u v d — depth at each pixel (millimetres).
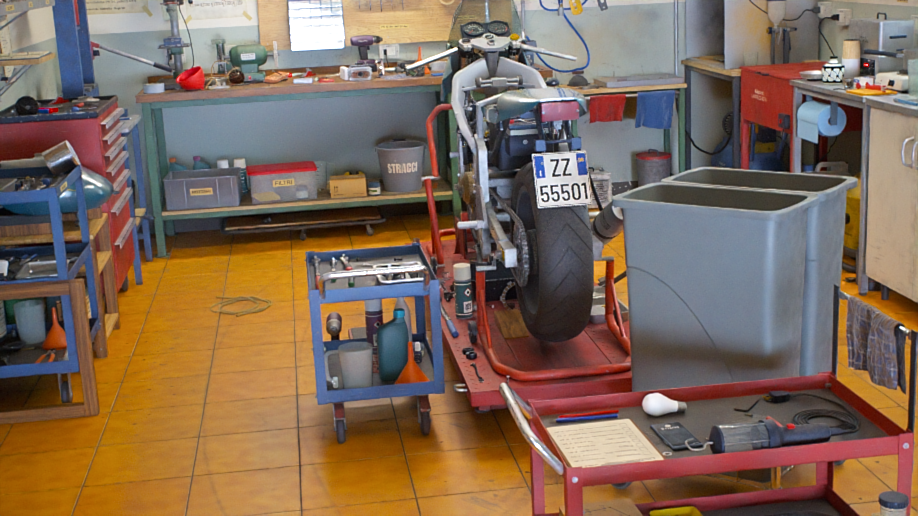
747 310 3302
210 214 6943
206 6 7303
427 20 7473
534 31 7605
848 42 5871
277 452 4097
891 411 4190
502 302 4981
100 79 7319
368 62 7348
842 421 2900
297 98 6863
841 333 5035
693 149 7915
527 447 4037
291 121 7527
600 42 7677
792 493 3179
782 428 2719
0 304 4896
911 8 6068
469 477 3828
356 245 6999
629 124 7820
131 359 5150
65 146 4796
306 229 7481
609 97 7338
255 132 7513
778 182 3729
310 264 4480
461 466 3913
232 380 4828
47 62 6858
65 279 4437
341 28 7410
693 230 3339
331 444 4142
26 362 4628
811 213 3436
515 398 2965
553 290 4046
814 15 7061
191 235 7475
